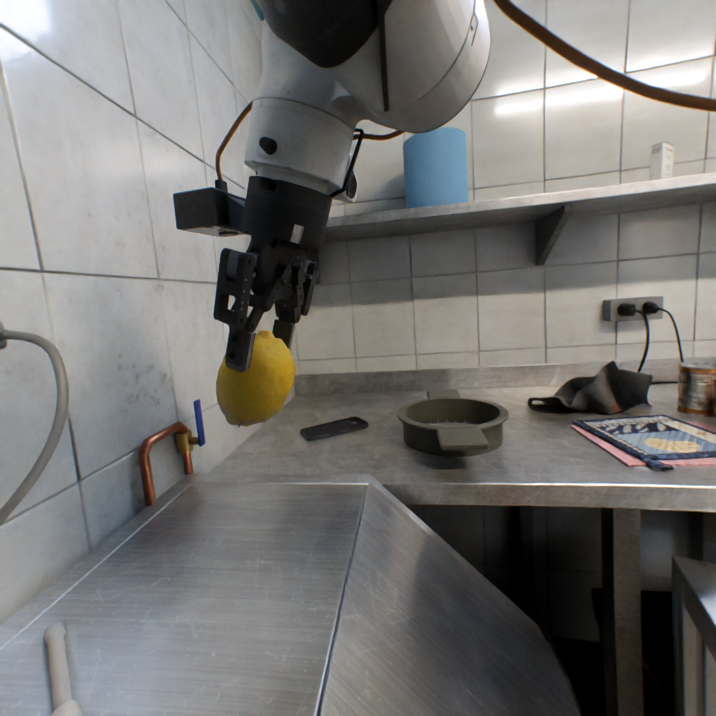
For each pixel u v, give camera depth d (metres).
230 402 0.353
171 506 0.548
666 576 1.239
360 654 0.312
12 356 0.394
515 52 1.096
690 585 0.553
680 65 1.045
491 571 1.323
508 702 0.396
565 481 0.608
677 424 0.783
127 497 0.536
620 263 1.129
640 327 1.145
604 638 0.691
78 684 0.298
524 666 0.468
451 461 0.711
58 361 0.285
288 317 0.401
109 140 0.540
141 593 0.383
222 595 0.371
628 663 0.656
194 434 0.707
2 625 0.363
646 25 1.044
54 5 0.474
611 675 0.679
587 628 1.299
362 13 0.182
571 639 1.313
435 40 0.219
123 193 0.560
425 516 1.332
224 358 0.359
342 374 1.289
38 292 0.425
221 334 0.831
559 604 1.302
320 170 0.302
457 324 1.225
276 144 0.290
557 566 1.285
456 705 0.343
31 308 0.416
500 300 1.195
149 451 0.555
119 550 0.456
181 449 0.641
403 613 0.387
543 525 1.273
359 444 0.830
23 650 0.333
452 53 0.235
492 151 1.139
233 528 0.482
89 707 0.280
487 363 1.228
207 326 0.774
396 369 1.276
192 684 0.287
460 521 1.315
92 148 0.510
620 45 1.058
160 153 0.651
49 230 0.441
